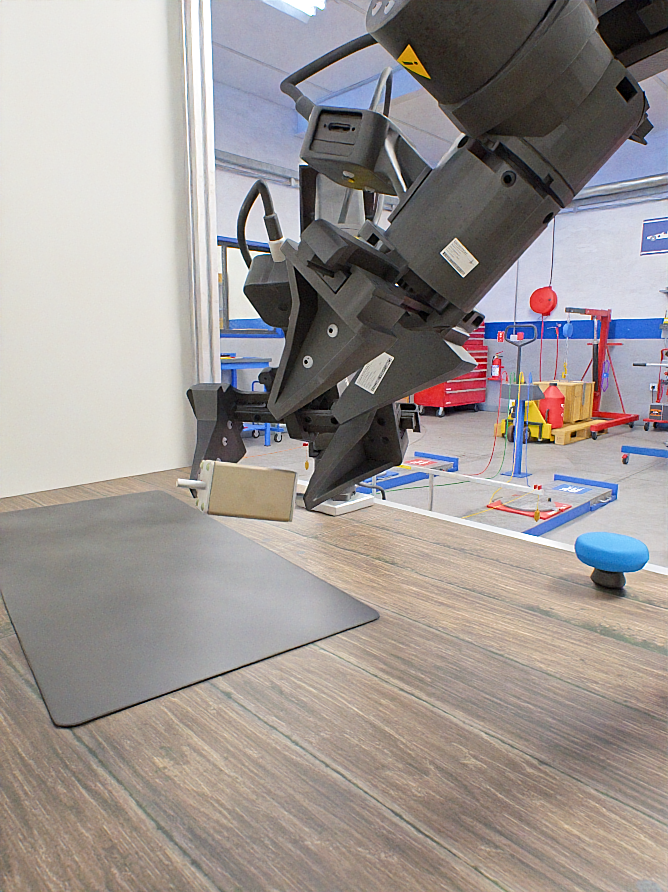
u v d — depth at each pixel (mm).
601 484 3979
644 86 5722
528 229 253
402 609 535
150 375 1065
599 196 7365
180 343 1101
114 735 363
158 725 372
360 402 342
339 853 279
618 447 5897
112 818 300
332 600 549
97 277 975
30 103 872
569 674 431
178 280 1081
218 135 5720
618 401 7592
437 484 4340
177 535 732
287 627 497
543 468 4902
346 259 233
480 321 358
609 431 6962
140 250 1022
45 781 325
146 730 368
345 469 377
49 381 941
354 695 404
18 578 598
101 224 968
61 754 346
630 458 5336
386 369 336
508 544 708
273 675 429
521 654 458
